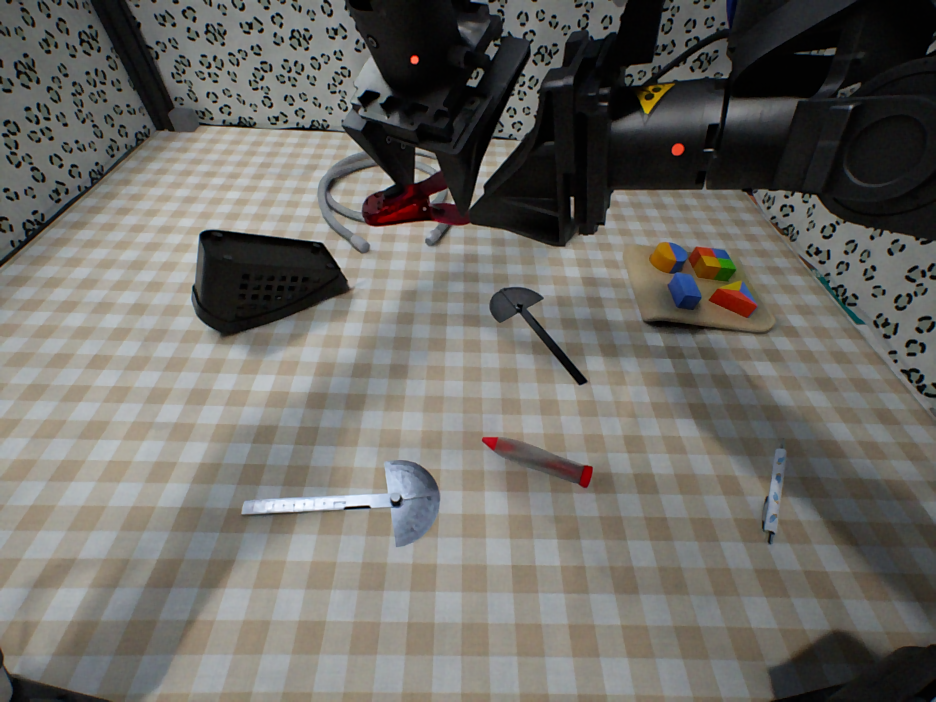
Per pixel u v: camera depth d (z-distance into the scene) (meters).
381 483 0.434
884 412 0.520
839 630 0.368
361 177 0.832
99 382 0.498
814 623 0.370
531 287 0.641
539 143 0.243
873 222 0.171
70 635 0.342
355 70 0.867
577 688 0.333
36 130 0.675
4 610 0.351
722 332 0.598
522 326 0.588
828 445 0.486
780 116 0.203
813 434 0.495
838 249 0.667
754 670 0.347
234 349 0.539
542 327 0.585
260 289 0.531
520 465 0.454
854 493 0.450
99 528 0.394
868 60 0.175
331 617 0.357
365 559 0.387
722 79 0.224
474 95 0.274
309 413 0.484
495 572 0.385
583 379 0.530
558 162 0.239
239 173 0.822
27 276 0.608
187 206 0.742
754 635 0.362
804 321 0.619
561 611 0.367
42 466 0.430
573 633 0.357
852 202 0.176
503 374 0.532
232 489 0.423
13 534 0.389
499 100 0.277
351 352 0.545
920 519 0.435
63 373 0.504
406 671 0.335
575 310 0.613
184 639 0.343
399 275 0.646
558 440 0.476
